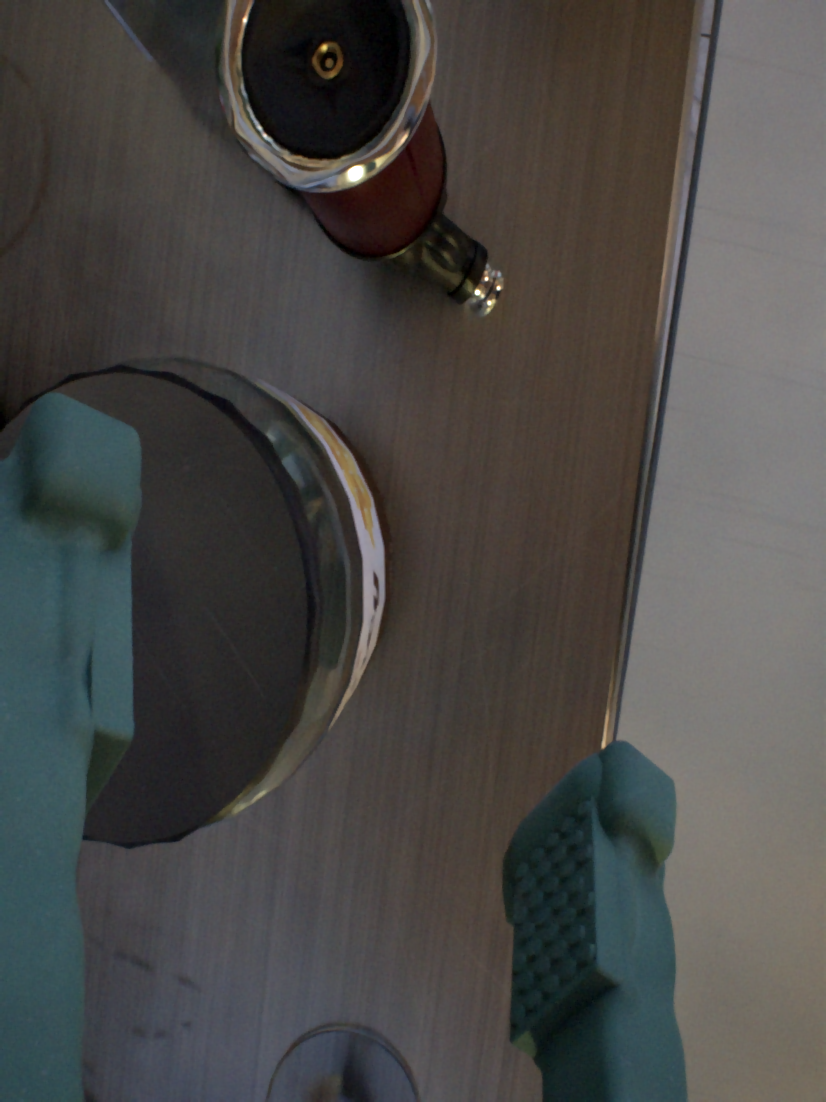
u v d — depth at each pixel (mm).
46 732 114
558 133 351
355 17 222
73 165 359
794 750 398
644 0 348
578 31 349
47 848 107
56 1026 96
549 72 350
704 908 402
